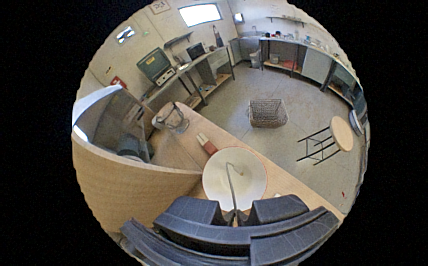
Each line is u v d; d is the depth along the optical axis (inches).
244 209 4.76
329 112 32.10
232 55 78.73
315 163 26.05
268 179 7.48
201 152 11.45
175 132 15.20
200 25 36.70
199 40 46.80
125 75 27.65
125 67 24.64
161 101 57.91
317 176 24.49
